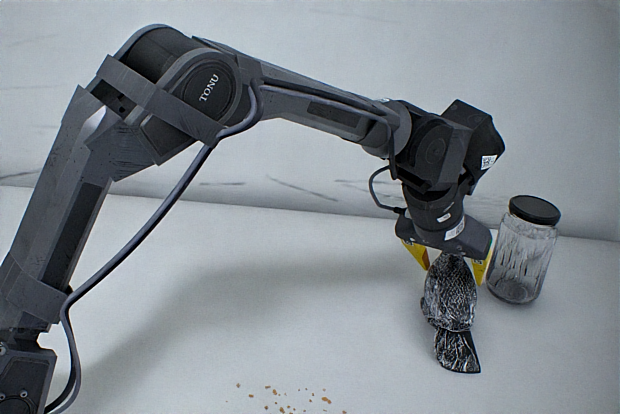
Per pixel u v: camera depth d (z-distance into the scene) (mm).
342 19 1122
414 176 779
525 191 1247
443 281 957
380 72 1159
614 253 1223
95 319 940
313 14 1120
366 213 1270
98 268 1041
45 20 1127
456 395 871
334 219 1230
